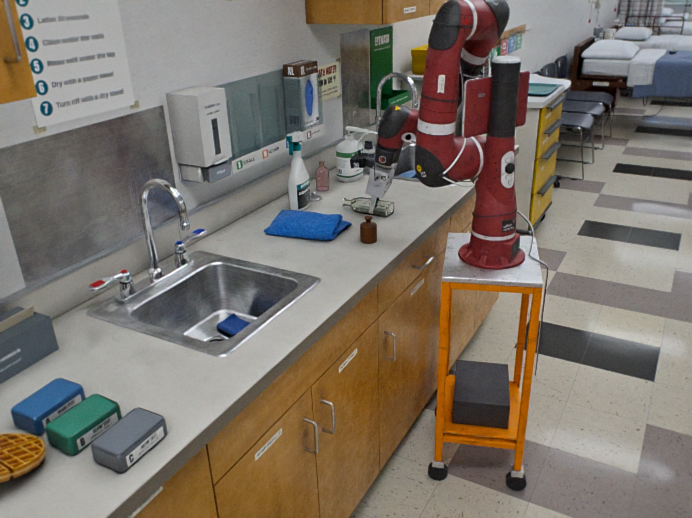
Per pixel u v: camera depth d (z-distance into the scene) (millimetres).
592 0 7235
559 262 3809
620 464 2278
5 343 1305
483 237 1931
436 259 2250
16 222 1439
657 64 6081
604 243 4040
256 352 1389
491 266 1920
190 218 1924
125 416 1138
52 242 1533
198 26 1830
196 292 1781
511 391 2331
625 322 3161
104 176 1633
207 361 1363
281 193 2334
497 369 2288
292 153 2092
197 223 1956
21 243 1460
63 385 1229
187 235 1806
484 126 1820
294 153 2125
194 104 1728
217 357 1376
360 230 1913
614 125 6855
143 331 1480
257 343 1422
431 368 2438
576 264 3777
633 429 2445
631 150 5953
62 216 1544
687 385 2683
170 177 1842
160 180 1554
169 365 1354
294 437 1553
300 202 2163
